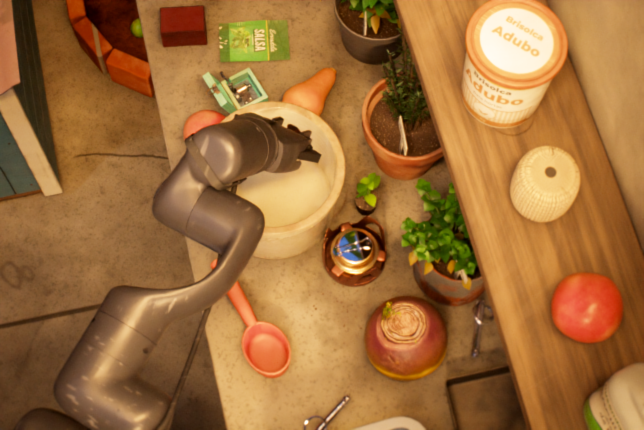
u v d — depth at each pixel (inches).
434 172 72.72
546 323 48.74
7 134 96.49
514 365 47.99
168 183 55.63
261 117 62.80
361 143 74.00
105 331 52.80
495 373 65.95
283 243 67.44
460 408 65.45
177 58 77.79
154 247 106.94
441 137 53.34
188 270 105.67
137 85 112.96
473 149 52.86
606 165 52.00
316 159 62.45
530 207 49.53
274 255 69.63
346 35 74.31
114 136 112.56
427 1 56.72
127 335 52.68
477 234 50.91
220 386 67.22
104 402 51.46
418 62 55.18
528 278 49.77
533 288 49.53
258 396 66.77
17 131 95.34
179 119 75.65
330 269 70.14
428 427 65.18
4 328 104.09
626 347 47.92
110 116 113.61
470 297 67.31
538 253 50.27
